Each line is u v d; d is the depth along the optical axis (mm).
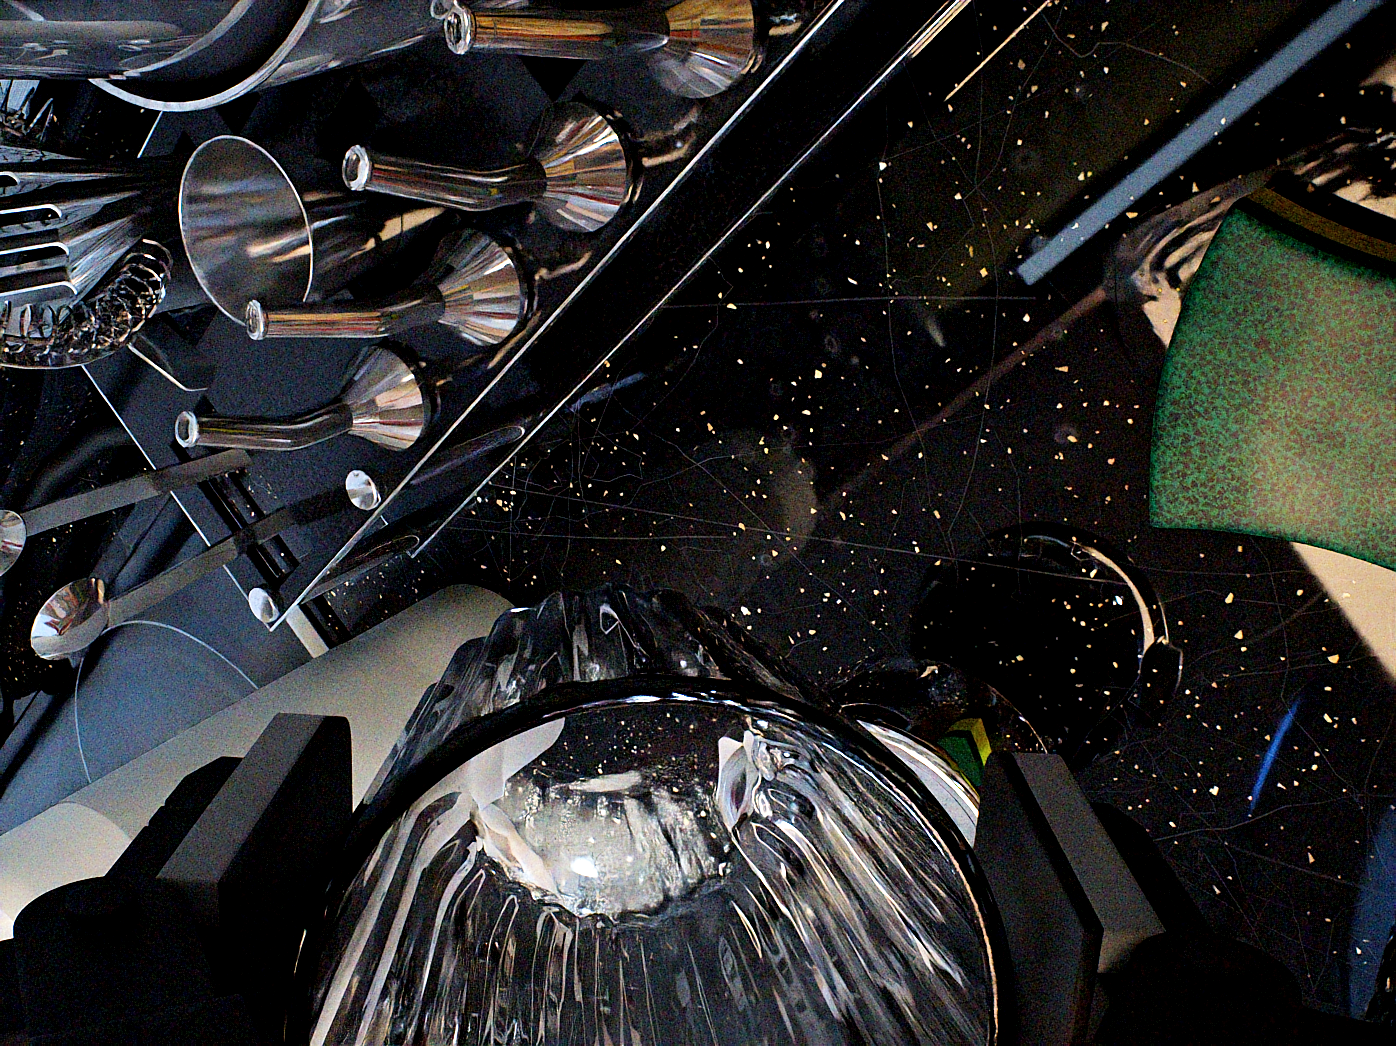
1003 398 332
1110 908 111
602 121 283
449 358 334
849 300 345
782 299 355
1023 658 354
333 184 300
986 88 308
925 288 333
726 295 364
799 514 375
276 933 118
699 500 392
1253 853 338
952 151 318
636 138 284
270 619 406
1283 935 341
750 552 389
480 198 264
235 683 540
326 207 296
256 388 376
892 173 327
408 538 448
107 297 307
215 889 107
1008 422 334
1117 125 296
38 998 89
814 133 330
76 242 314
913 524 357
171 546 532
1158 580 327
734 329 366
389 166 247
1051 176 307
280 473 383
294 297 322
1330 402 266
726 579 397
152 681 574
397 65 311
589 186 283
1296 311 264
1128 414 317
